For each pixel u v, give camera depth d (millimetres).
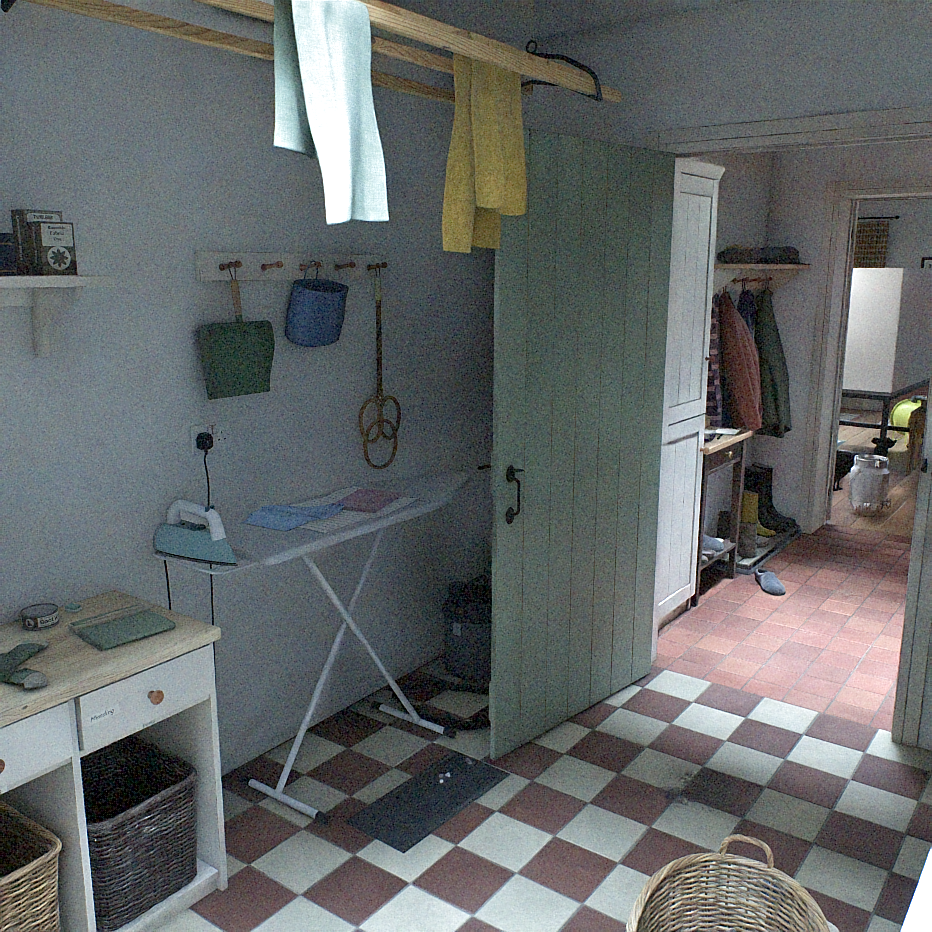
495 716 2971
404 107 3230
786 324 5499
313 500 2918
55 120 2218
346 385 3171
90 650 2110
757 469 5528
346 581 3298
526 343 2806
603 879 2441
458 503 3811
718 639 4018
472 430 3826
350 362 3173
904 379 7035
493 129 1930
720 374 5131
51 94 2202
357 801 2792
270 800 2796
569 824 2678
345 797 2813
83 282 2056
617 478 3280
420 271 3420
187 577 2717
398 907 2329
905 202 9976
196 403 2664
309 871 2467
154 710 2118
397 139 3222
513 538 2900
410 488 3086
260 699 3023
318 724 3264
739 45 3078
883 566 5009
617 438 3242
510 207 2025
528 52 2226
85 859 2036
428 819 2694
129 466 2508
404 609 3602
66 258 2079
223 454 2769
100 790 2489
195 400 2660
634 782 2898
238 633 2908
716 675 3662
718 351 5062
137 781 2487
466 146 1953
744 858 2133
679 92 3226
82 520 2413
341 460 3197
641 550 3472
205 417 2697
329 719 3299
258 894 2377
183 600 2715
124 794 2524
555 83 2019
